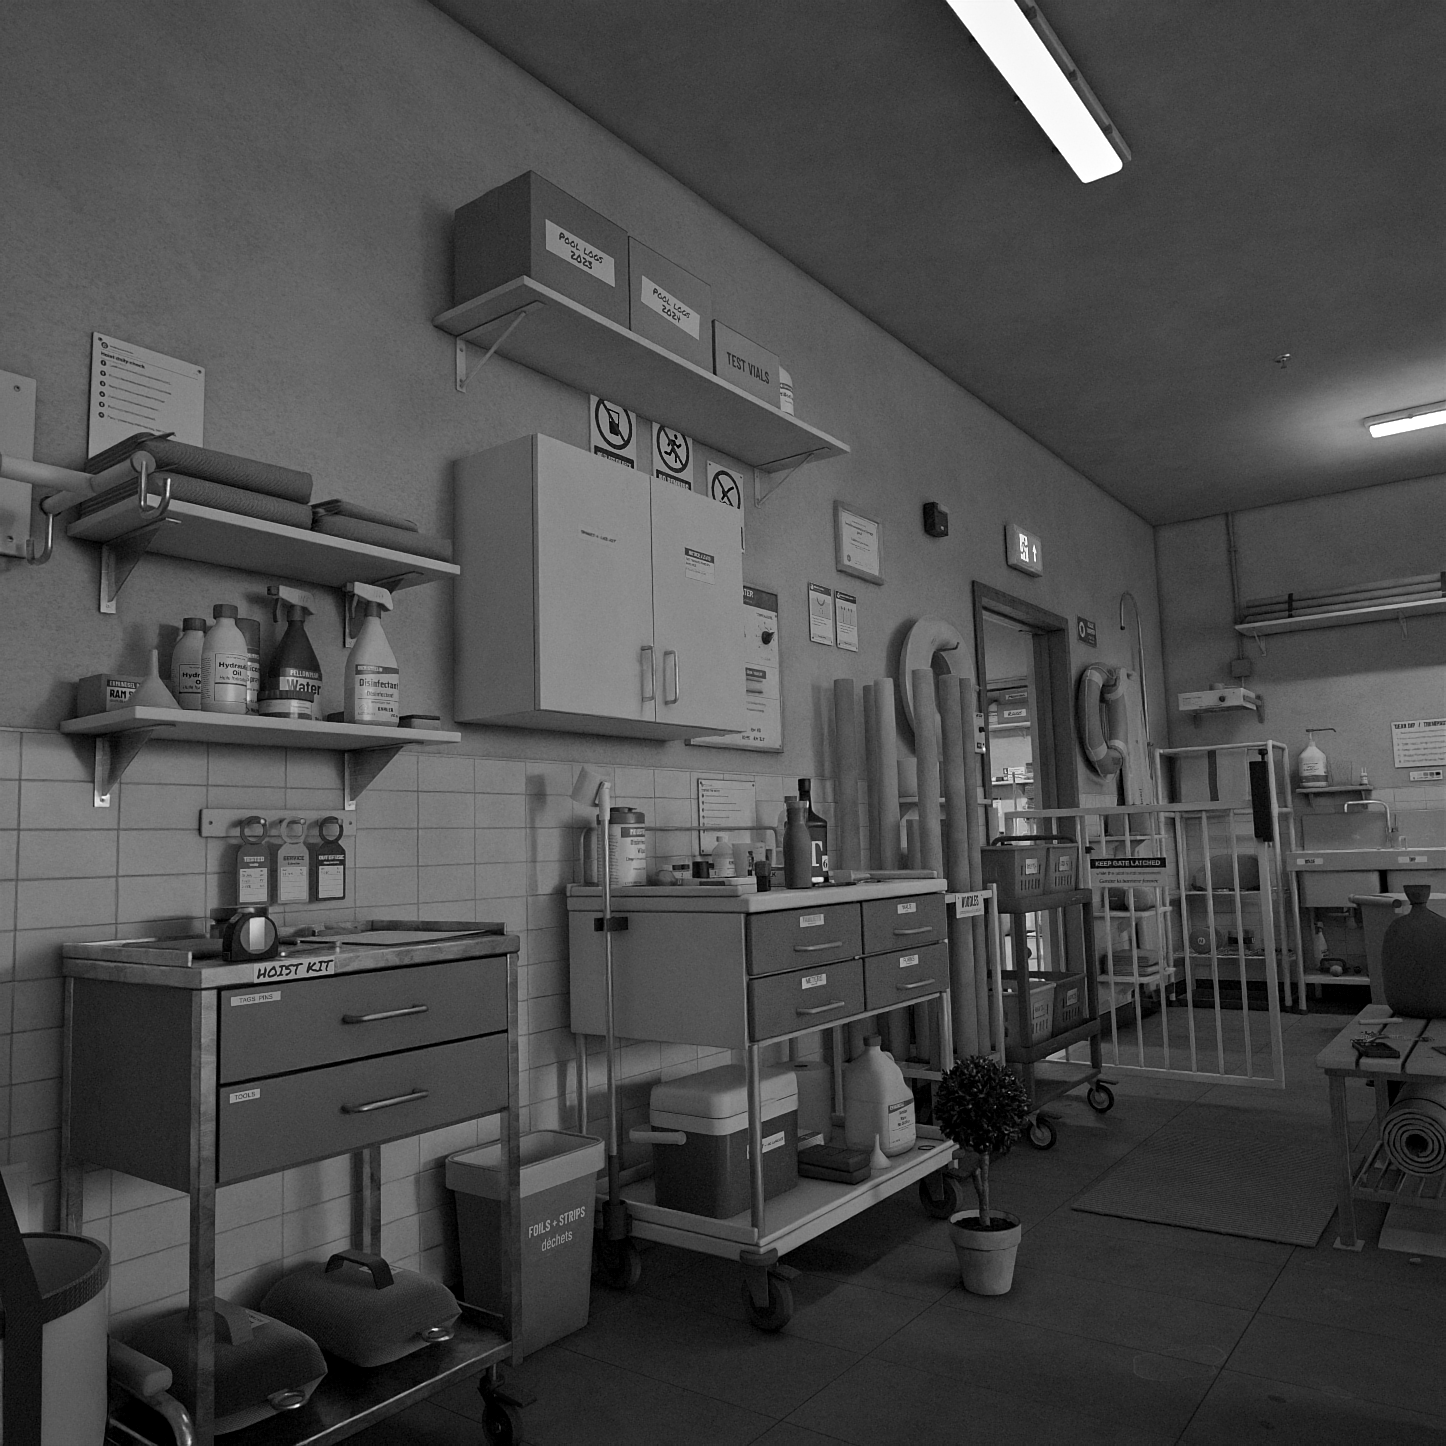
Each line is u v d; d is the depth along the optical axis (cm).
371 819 228.1
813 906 278.7
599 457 253.9
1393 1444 178.7
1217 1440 182.5
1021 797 1205.5
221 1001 153.8
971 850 363.7
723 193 341.8
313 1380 166.7
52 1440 129.5
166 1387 144.9
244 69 219.2
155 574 196.7
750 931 234.6
